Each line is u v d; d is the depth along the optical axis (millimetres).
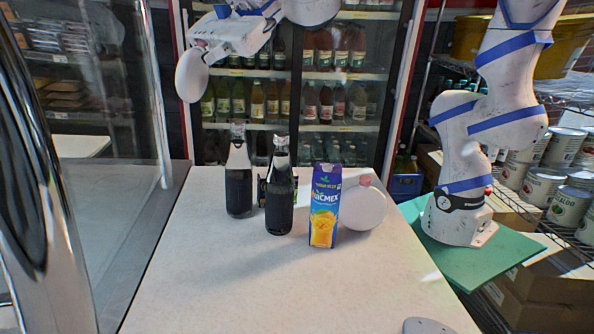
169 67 2284
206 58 653
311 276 591
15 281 345
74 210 735
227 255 628
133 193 803
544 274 1426
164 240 658
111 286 557
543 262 1489
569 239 1883
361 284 581
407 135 2612
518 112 803
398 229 725
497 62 816
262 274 589
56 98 2020
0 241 327
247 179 691
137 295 542
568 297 1466
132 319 504
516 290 1502
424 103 2515
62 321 374
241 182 687
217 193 819
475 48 1936
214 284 566
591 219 1196
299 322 509
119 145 2484
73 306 376
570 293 1457
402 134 2605
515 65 806
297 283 575
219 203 780
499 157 1713
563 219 1293
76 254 365
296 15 717
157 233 676
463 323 527
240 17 687
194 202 780
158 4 2124
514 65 806
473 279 878
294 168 958
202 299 538
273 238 677
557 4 773
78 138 1066
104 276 575
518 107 809
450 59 2017
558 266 1473
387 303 549
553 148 1471
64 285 361
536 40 781
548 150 1485
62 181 338
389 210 789
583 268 1481
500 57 811
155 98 737
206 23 747
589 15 1468
